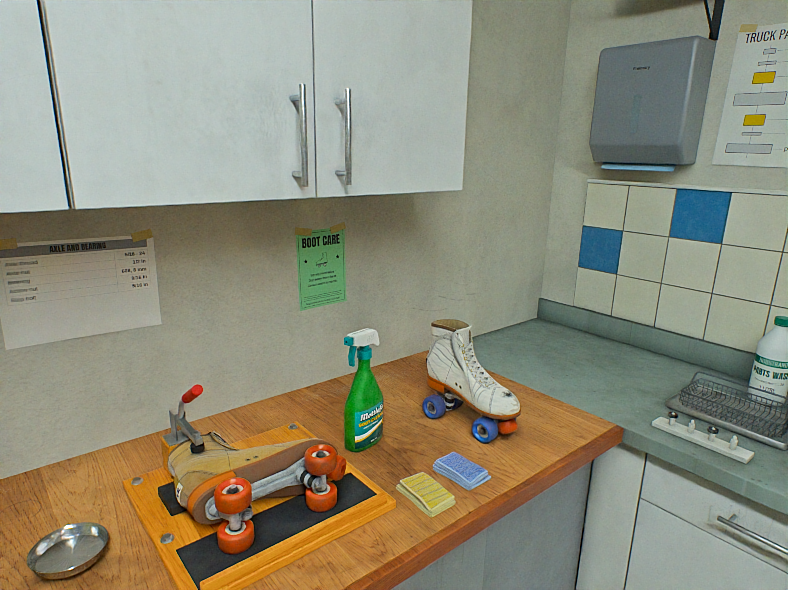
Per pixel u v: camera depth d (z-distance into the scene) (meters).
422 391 1.460
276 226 1.311
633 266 1.795
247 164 0.902
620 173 1.788
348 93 0.946
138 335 1.160
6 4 0.663
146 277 1.140
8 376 1.024
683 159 1.543
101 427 1.154
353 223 1.456
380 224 1.517
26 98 0.695
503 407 1.167
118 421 1.174
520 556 1.281
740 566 1.170
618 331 1.863
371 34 0.999
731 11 1.478
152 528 0.899
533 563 1.333
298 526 0.905
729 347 1.610
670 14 1.596
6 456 1.053
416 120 1.113
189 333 1.231
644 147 1.591
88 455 1.136
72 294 1.059
